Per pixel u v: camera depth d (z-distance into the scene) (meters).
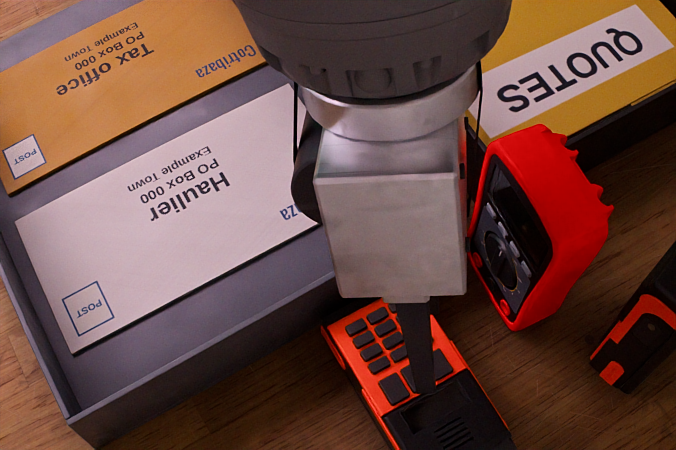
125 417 0.476
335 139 0.310
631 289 0.540
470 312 0.534
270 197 0.565
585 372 0.514
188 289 0.535
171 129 0.596
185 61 0.620
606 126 0.529
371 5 0.245
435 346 0.485
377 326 0.489
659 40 0.623
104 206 0.564
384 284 0.331
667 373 0.512
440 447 0.453
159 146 0.585
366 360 0.481
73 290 0.535
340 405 0.508
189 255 0.546
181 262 0.544
